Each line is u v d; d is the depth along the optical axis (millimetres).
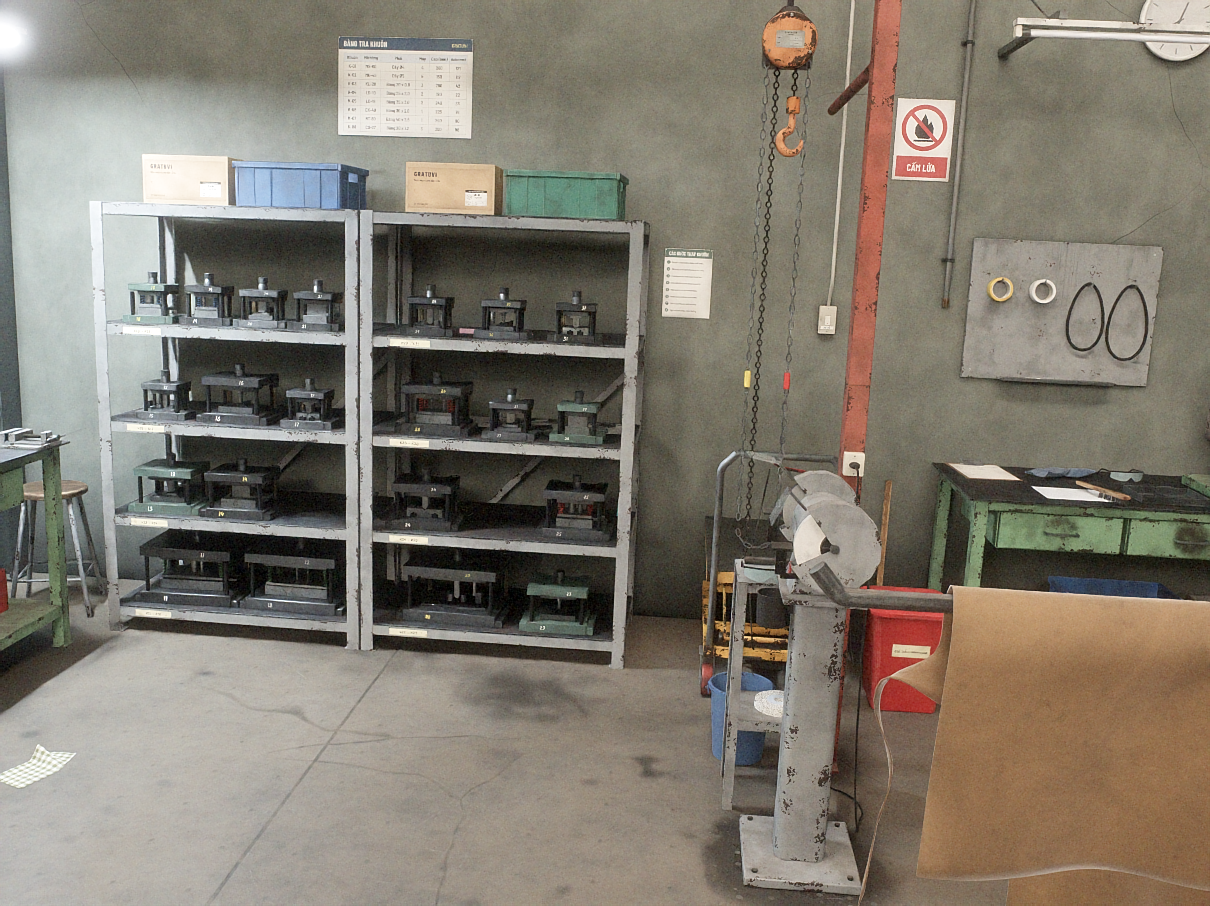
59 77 4828
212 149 4828
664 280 4757
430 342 4229
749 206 4671
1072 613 1243
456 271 4835
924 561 4893
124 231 4934
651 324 4803
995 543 4131
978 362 4691
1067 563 4837
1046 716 1250
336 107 4746
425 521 4419
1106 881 1332
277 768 3464
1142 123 4467
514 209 4245
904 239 4640
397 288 4777
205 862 2924
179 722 3755
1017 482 4386
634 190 4701
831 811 3340
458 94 4686
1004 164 4547
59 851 2938
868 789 3487
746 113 4601
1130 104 4457
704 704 4097
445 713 3926
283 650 4451
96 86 4821
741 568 3321
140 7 4739
